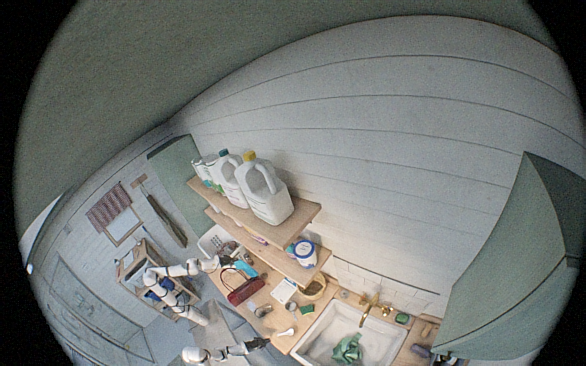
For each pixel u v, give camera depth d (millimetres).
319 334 1047
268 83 550
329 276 1171
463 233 387
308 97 495
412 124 355
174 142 1294
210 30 164
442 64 231
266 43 348
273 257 987
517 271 124
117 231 1454
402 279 697
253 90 613
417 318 768
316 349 957
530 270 85
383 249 668
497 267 209
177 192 1370
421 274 597
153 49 126
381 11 206
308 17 226
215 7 110
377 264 753
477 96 214
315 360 881
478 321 178
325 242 933
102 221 1226
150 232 1824
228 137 948
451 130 296
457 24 151
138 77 172
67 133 96
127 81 155
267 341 832
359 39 307
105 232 1285
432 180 392
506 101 164
